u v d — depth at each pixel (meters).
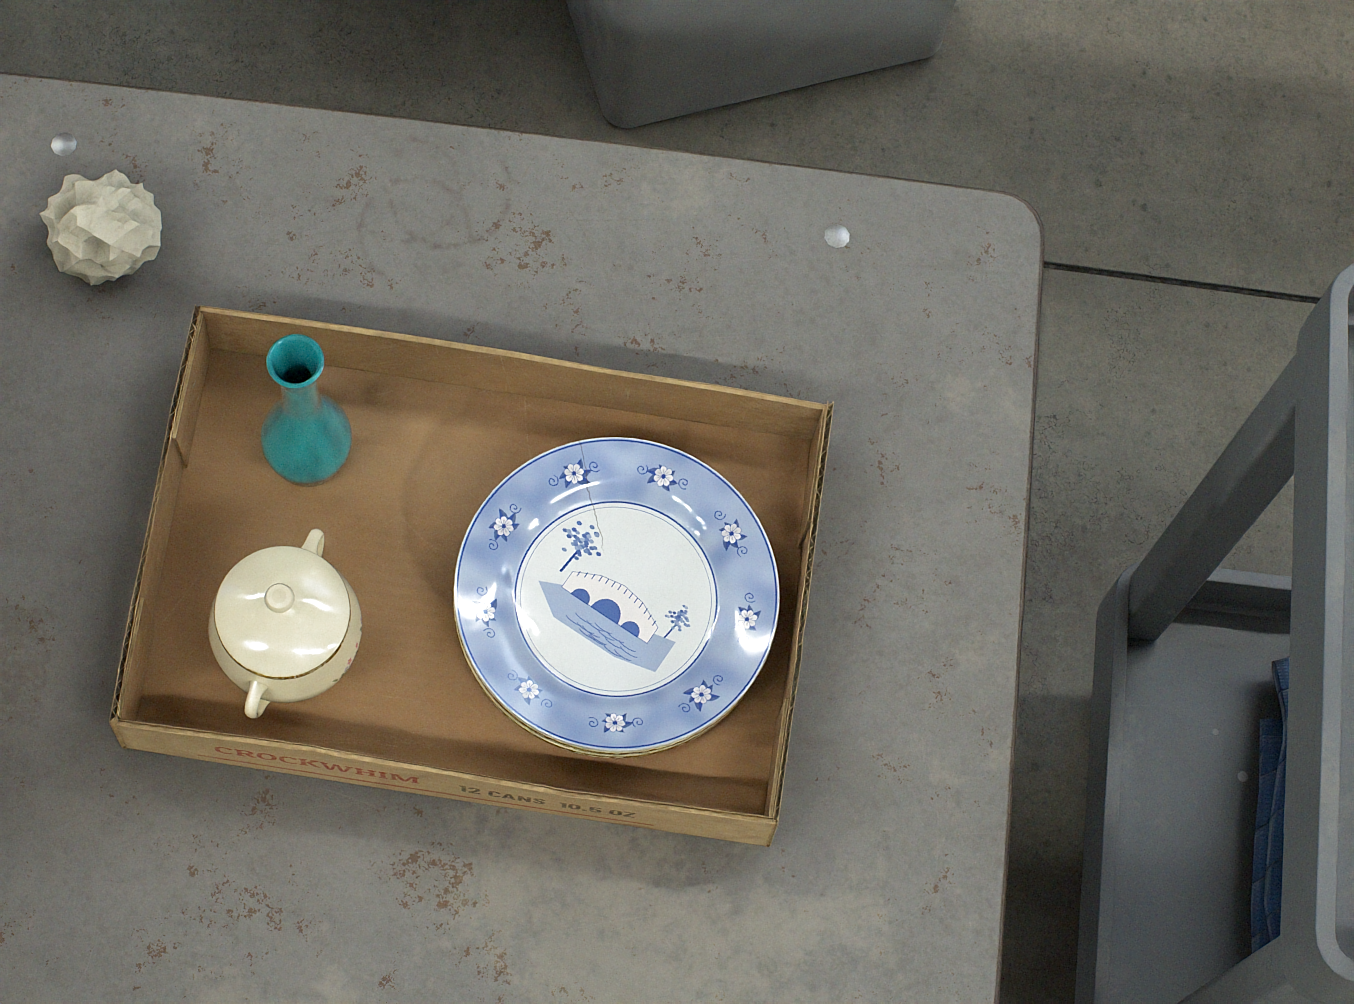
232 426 1.737
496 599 1.682
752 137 2.664
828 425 1.728
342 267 1.783
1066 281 2.642
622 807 1.628
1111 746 2.244
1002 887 1.686
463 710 1.690
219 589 1.626
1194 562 2.140
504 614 1.682
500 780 1.620
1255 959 1.749
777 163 1.835
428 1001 1.633
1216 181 2.692
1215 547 2.103
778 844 1.683
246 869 1.650
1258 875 2.242
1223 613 2.354
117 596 1.699
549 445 1.751
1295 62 2.745
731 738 1.698
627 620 1.693
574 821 1.677
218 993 1.624
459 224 1.800
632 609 1.695
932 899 1.680
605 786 1.682
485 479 1.740
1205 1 2.759
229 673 1.633
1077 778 2.481
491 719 1.689
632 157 1.826
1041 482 2.572
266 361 1.588
